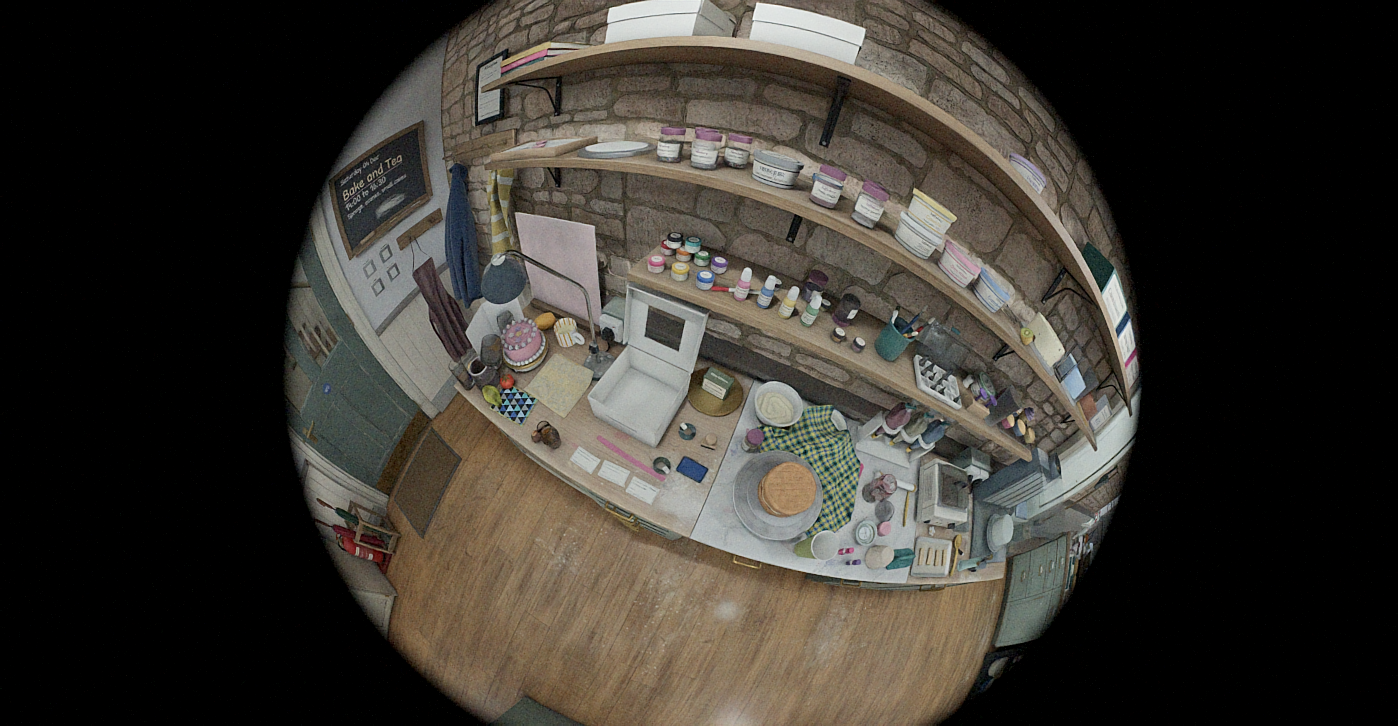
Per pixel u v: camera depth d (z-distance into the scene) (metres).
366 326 0.690
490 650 0.601
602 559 1.274
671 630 1.065
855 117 0.420
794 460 0.827
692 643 1.023
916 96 0.198
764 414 0.961
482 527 1.154
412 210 0.724
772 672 0.903
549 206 0.919
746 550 0.712
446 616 0.608
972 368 0.740
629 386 0.985
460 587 0.820
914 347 0.746
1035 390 0.611
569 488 1.494
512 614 0.862
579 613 1.017
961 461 0.901
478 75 0.364
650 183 0.748
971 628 0.833
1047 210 0.170
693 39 0.237
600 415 0.866
